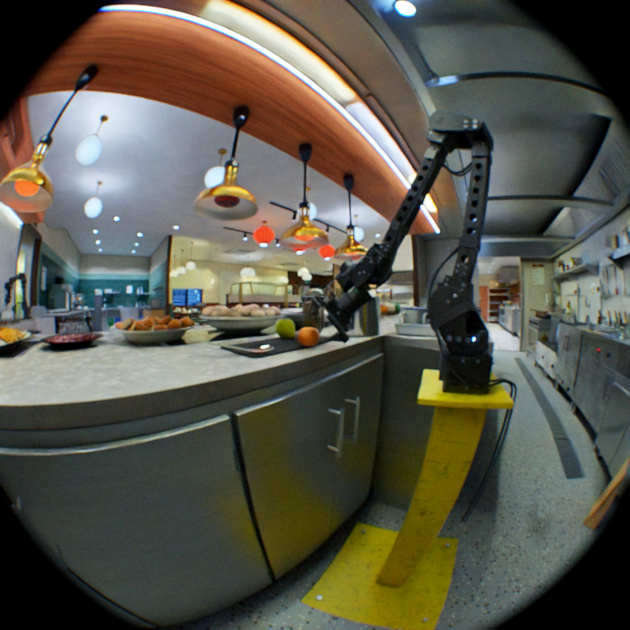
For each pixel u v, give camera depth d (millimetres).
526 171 1362
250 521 355
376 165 1514
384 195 2042
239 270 10988
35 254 1567
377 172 1619
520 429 1134
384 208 2374
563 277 2322
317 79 752
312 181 2505
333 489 612
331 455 590
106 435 195
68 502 86
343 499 672
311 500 523
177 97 666
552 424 983
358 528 690
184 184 2234
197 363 440
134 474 202
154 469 230
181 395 303
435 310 380
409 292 12171
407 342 811
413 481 754
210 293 9803
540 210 2008
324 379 568
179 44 333
